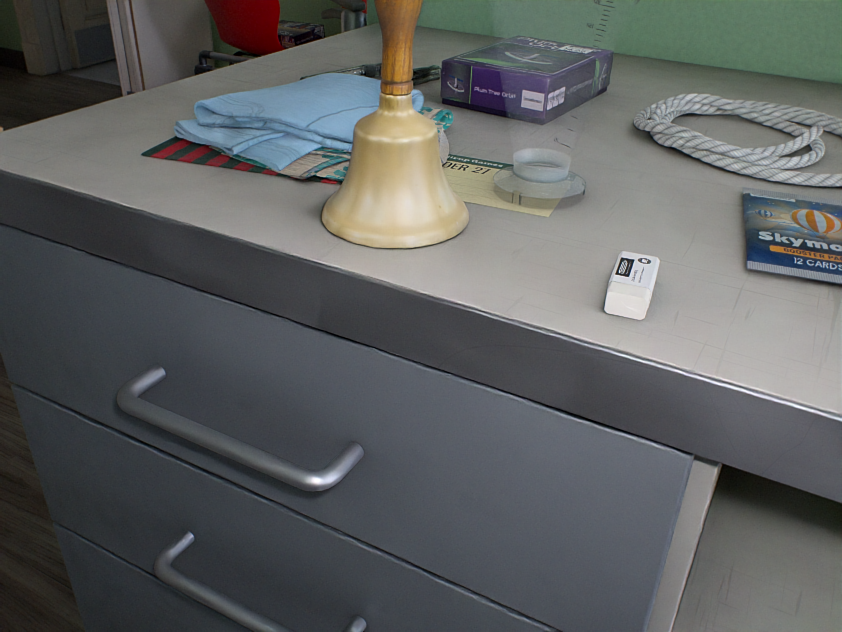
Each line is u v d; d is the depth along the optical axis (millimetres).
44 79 4024
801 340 336
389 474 431
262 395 455
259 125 507
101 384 536
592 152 542
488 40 858
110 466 582
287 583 534
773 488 574
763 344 332
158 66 3205
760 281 382
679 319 348
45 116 3487
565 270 386
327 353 412
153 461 548
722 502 560
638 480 350
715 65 793
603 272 385
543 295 363
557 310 351
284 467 415
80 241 471
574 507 376
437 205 409
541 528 393
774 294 371
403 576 467
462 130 576
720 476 584
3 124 3372
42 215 478
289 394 442
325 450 449
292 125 499
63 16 4079
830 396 301
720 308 357
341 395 421
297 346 421
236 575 564
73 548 681
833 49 737
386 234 399
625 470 351
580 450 359
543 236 419
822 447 298
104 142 529
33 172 478
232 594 579
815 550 524
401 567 464
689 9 782
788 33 749
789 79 744
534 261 393
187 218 426
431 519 431
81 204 454
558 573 402
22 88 3867
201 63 2701
